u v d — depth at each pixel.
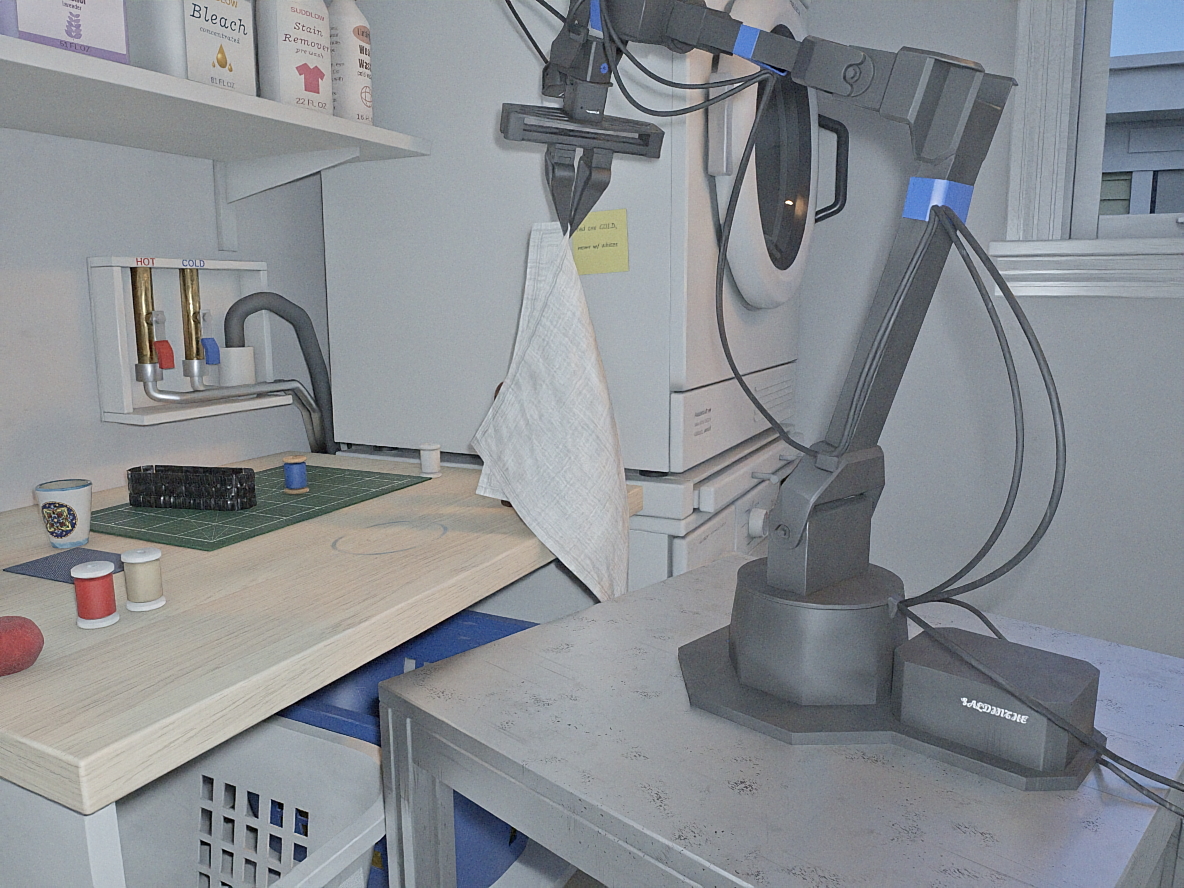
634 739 0.581
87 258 1.029
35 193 0.971
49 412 1.006
